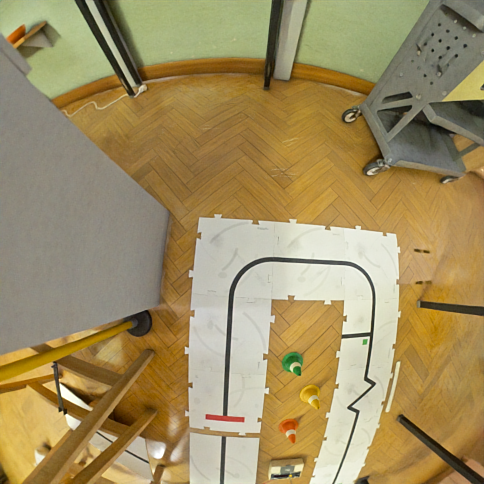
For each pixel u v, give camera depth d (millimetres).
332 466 472
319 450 499
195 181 677
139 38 523
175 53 659
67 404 360
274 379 562
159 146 707
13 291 128
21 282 141
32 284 159
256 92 772
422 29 192
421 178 713
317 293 610
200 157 696
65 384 518
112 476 424
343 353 573
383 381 549
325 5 364
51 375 478
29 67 76
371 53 539
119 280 377
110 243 340
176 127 726
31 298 155
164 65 717
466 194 718
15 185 122
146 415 474
